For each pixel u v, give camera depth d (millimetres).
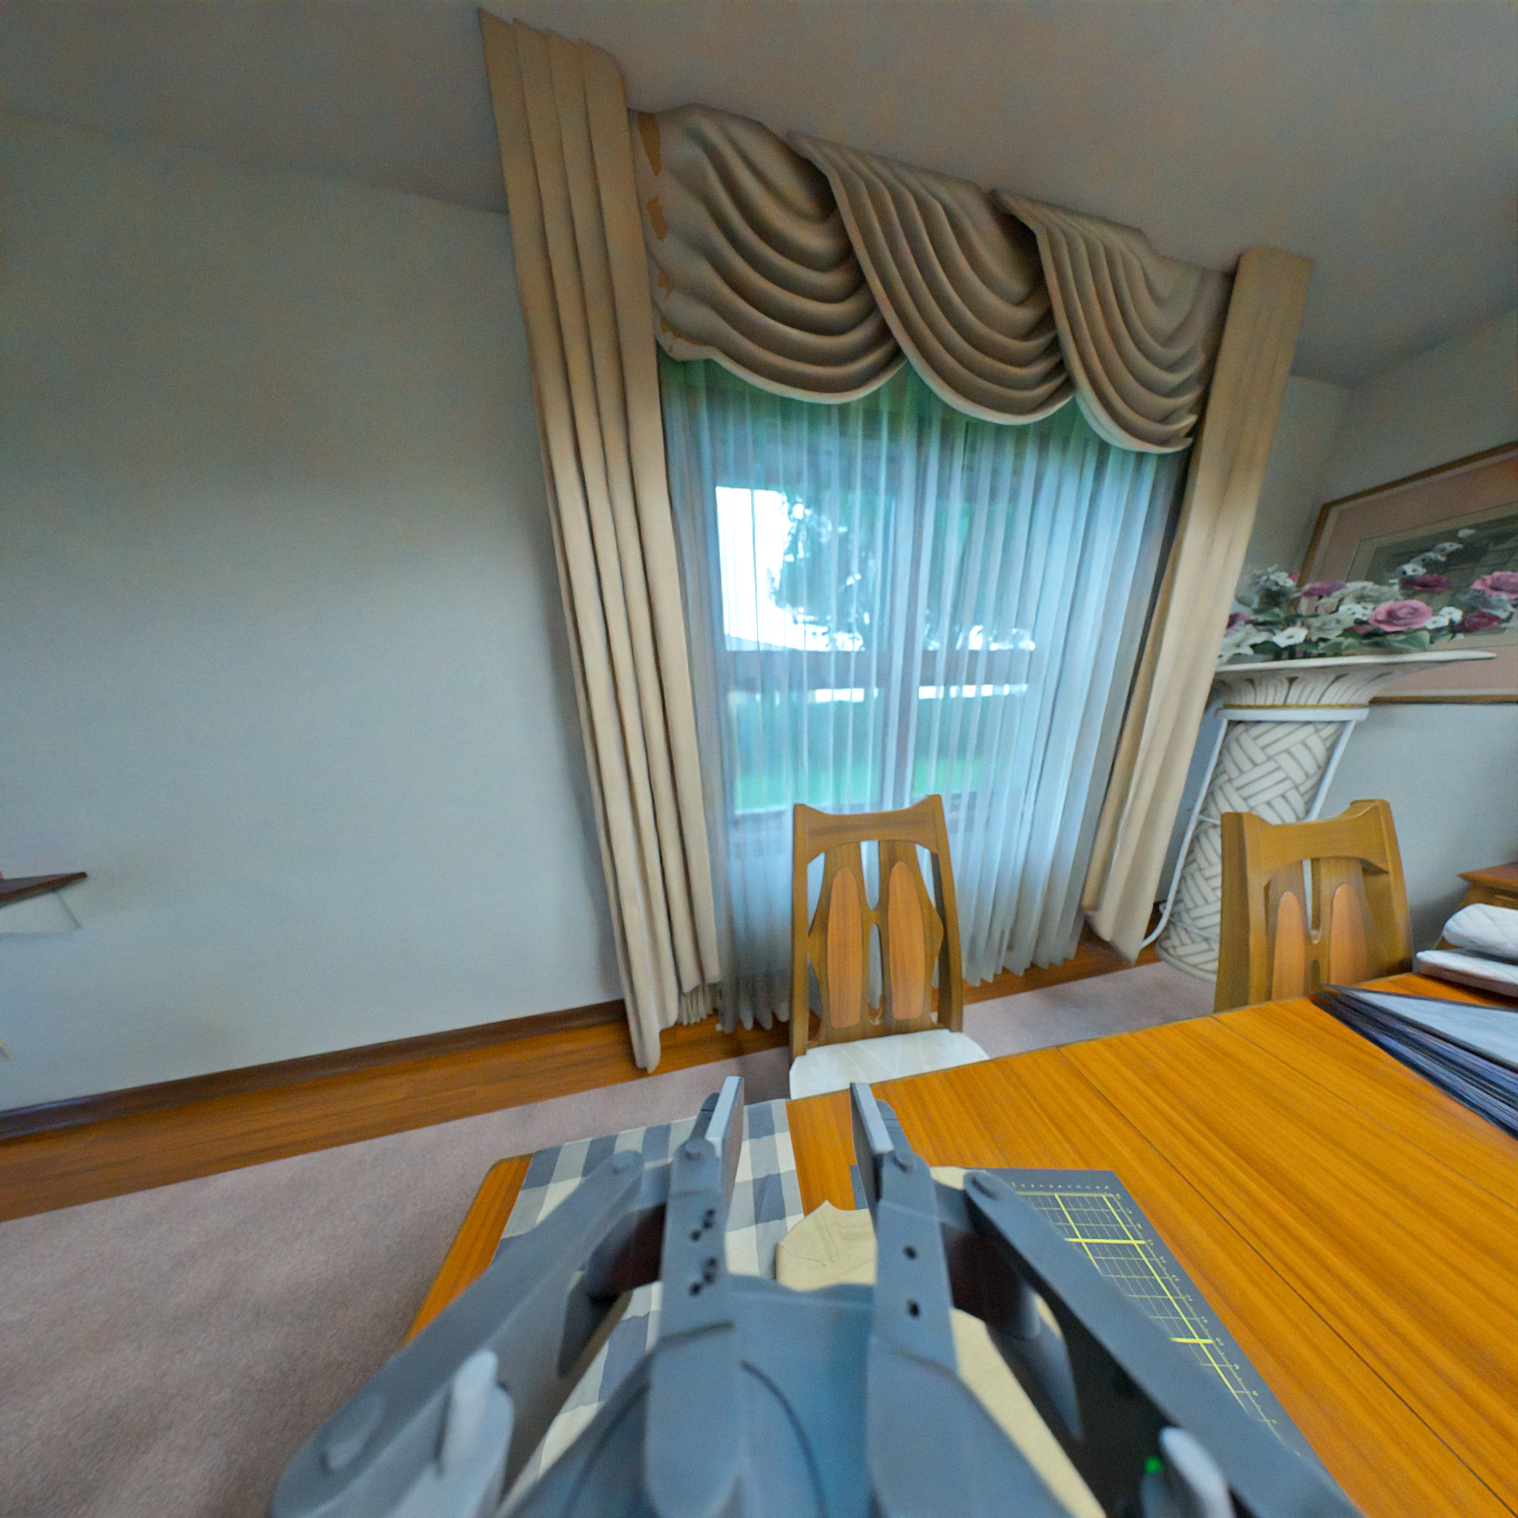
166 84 601
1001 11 561
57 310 686
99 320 699
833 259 715
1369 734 1315
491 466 873
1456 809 1171
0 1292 734
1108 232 791
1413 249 889
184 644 844
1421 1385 246
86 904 935
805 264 703
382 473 837
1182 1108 413
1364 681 1026
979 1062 472
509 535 915
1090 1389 52
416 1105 1069
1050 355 830
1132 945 1385
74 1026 1002
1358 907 614
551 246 615
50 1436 583
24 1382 632
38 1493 540
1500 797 1104
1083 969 1506
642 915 1023
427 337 795
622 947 997
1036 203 767
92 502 758
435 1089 1112
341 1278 737
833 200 714
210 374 745
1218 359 933
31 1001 966
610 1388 254
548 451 697
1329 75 631
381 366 792
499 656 979
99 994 994
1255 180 758
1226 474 994
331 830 1005
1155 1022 1243
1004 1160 372
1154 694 1111
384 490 845
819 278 685
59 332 693
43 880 867
